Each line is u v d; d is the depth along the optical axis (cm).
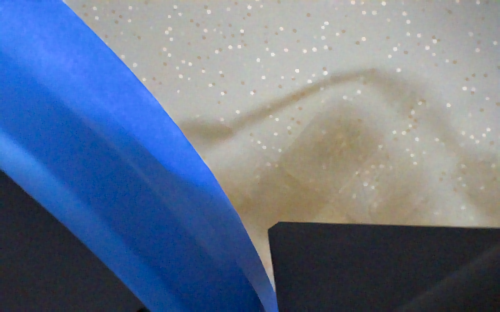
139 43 24.1
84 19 24.2
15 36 8.1
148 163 8.6
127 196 7.8
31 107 7.5
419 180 23.8
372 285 7.2
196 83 24.2
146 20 23.8
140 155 8.6
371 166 24.0
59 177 7.3
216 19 23.3
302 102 23.7
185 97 24.5
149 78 24.5
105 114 8.5
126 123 9.6
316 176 24.5
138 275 7.6
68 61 9.4
